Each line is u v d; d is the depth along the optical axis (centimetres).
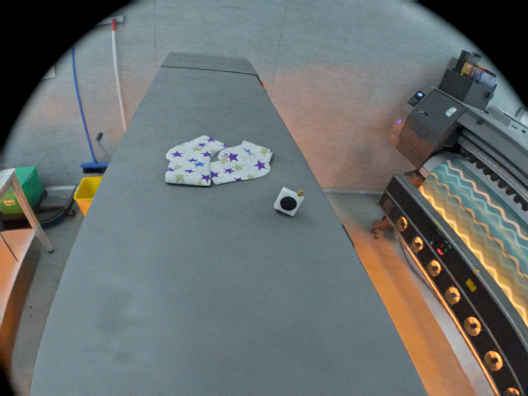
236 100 71.7
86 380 19.8
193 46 176.6
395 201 211.0
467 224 167.5
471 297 147.7
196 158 45.4
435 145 192.7
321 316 28.3
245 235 34.8
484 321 139.0
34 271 170.8
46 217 193.1
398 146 234.2
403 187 201.5
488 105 233.0
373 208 304.8
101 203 34.1
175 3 150.6
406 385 24.5
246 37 179.3
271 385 22.6
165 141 48.6
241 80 88.6
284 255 33.6
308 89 218.9
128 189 37.0
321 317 28.2
